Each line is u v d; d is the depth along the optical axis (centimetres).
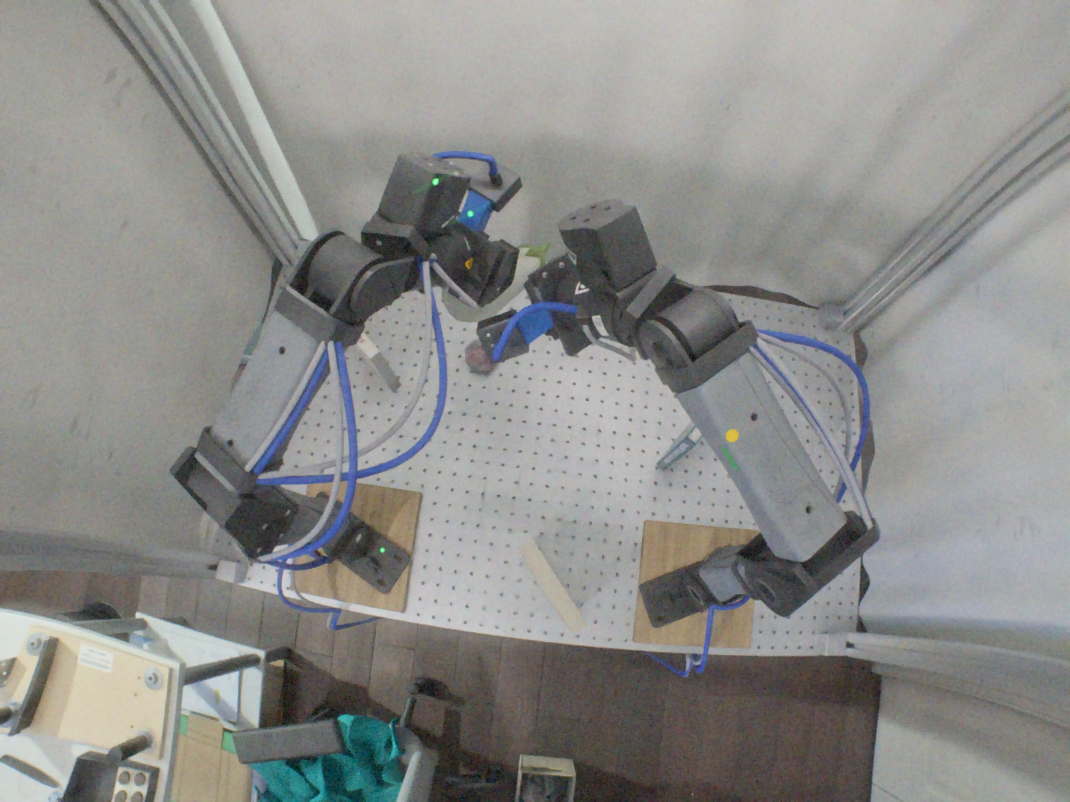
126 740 82.7
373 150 78.7
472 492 90.8
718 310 41.7
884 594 79.8
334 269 41.9
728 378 41.5
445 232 49.6
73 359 52.6
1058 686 41.5
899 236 76.6
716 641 82.5
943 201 66.1
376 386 96.0
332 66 62.0
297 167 81.9
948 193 64.3
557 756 147.7
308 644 156.1
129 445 64.5
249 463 41.2
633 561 89.0
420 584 86.2
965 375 68.7
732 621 83.4
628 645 83.8
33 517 49.1
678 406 95.8
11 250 43.4
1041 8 41.3
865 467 159.7
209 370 87.7
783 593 45.4
